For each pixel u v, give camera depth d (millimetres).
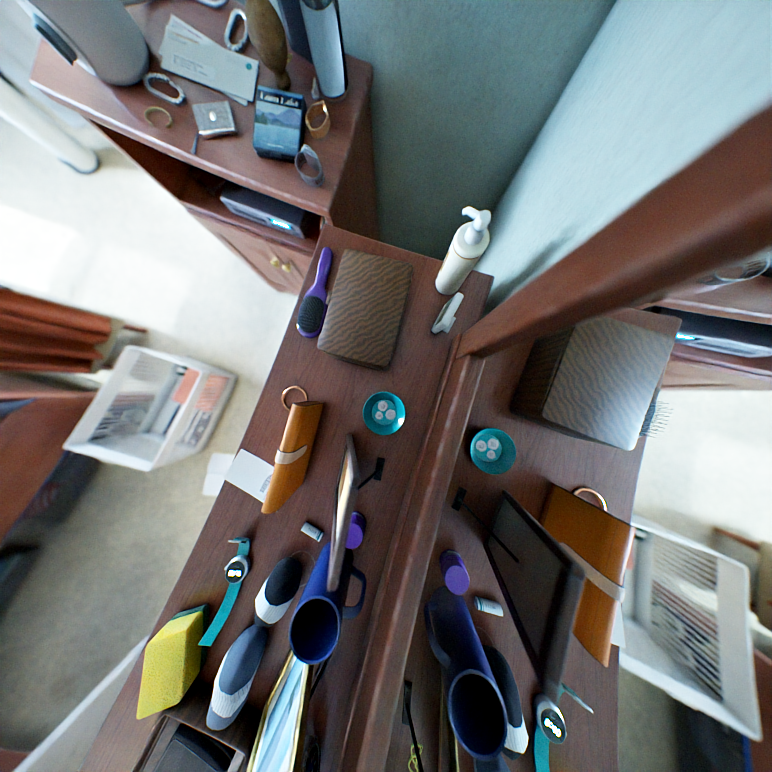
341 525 203
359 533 336
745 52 177
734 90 170
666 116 211
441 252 1007
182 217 1355
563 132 414
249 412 1238
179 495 1202
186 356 1275
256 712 344
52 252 1339
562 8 435
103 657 1145
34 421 932
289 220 673
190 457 1220
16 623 1167
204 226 806
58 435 997
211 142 517
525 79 500
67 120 1380
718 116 171
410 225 917
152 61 531
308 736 335
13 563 1176
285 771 239
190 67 527
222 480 1193
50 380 1272
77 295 1315
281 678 336
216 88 523
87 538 1193
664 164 190
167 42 531
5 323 897
